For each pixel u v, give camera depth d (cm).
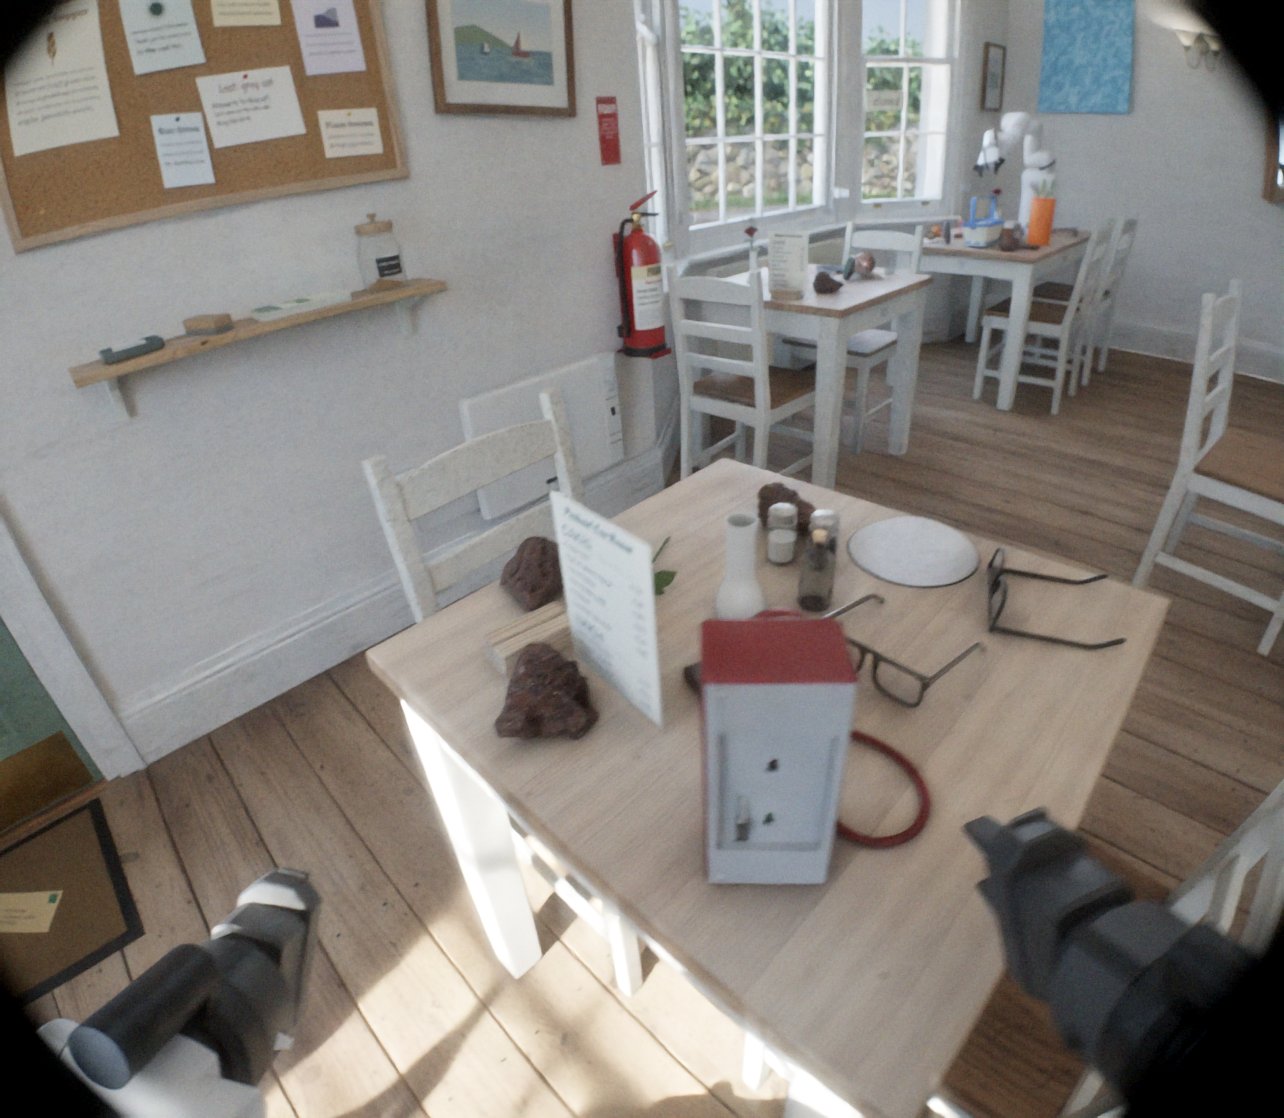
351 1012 109.5
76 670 144.2
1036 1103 55.1
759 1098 94.2
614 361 225.0
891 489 260.2
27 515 130.6
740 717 41.7
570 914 124.5
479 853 93.9
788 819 47.6
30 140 107.9
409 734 168.6
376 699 180.7
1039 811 37.3
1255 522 217.2
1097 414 309.8
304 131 143.6
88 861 136.4
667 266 219.5
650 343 222.3
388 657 78.8
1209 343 152.0
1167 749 141.8
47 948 116.4
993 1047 60.9
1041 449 280.9
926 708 65.1
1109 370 363.8
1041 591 79.2
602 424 230.8
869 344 276.4
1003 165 406.2
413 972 115.9
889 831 53.8
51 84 106.6
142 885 132.3
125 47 113.8
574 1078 99.1
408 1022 107.9
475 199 180.5
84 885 130.8
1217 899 58.8
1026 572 81.5
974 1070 59.3
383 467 93.7
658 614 81.8
